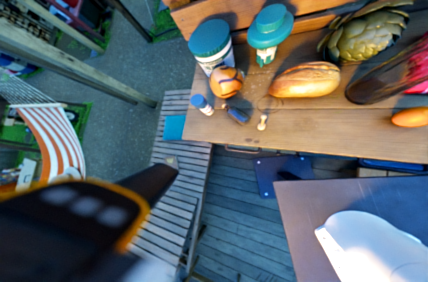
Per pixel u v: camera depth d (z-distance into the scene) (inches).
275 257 40.22
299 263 13.03
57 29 124.94
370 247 8.85
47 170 43.04
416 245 8.30
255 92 14.87
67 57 34.74
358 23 9.07
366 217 11.16
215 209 48.84
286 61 14.10
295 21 13.15
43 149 42.04
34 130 39.89
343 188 12.58
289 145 12.95
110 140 76.63
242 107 15.19
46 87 119.81
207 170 39.55
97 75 41.52
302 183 13.80
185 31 15.69
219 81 12.65
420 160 9.73
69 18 78.39
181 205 39.10
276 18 10.03
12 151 117.00
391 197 11.37
